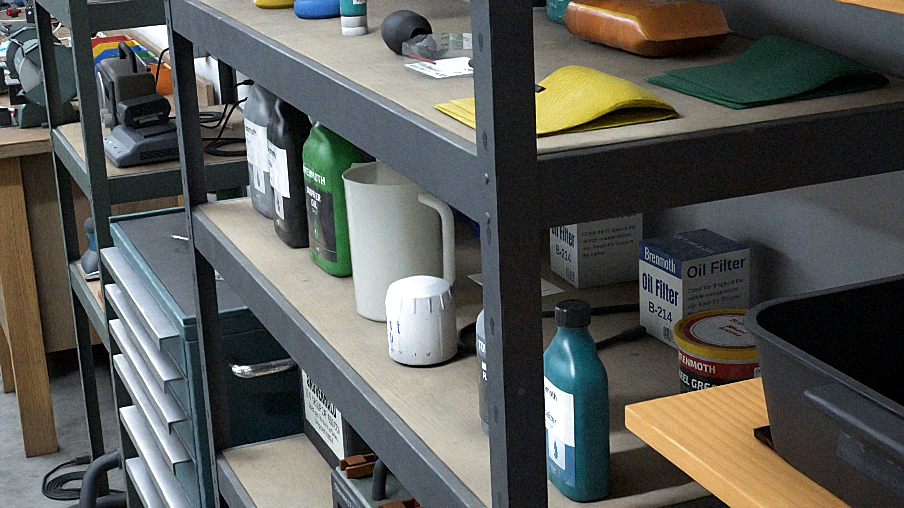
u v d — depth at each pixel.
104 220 3.218
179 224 3.060
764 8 1.663
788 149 1.281
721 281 1.686
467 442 1.492
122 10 3.121
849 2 1.077
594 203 1.225
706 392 1.226
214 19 1.995
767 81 1.387
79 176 3.348
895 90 1.368
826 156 1.297
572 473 1.352
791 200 1.671
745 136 1.262
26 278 4.172
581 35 1.649
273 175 2.140
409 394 1.613
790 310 1.130
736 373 1.448
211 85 4.171
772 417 1.095
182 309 2.572
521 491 1.269
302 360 1.841
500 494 1.280
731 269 1.687
